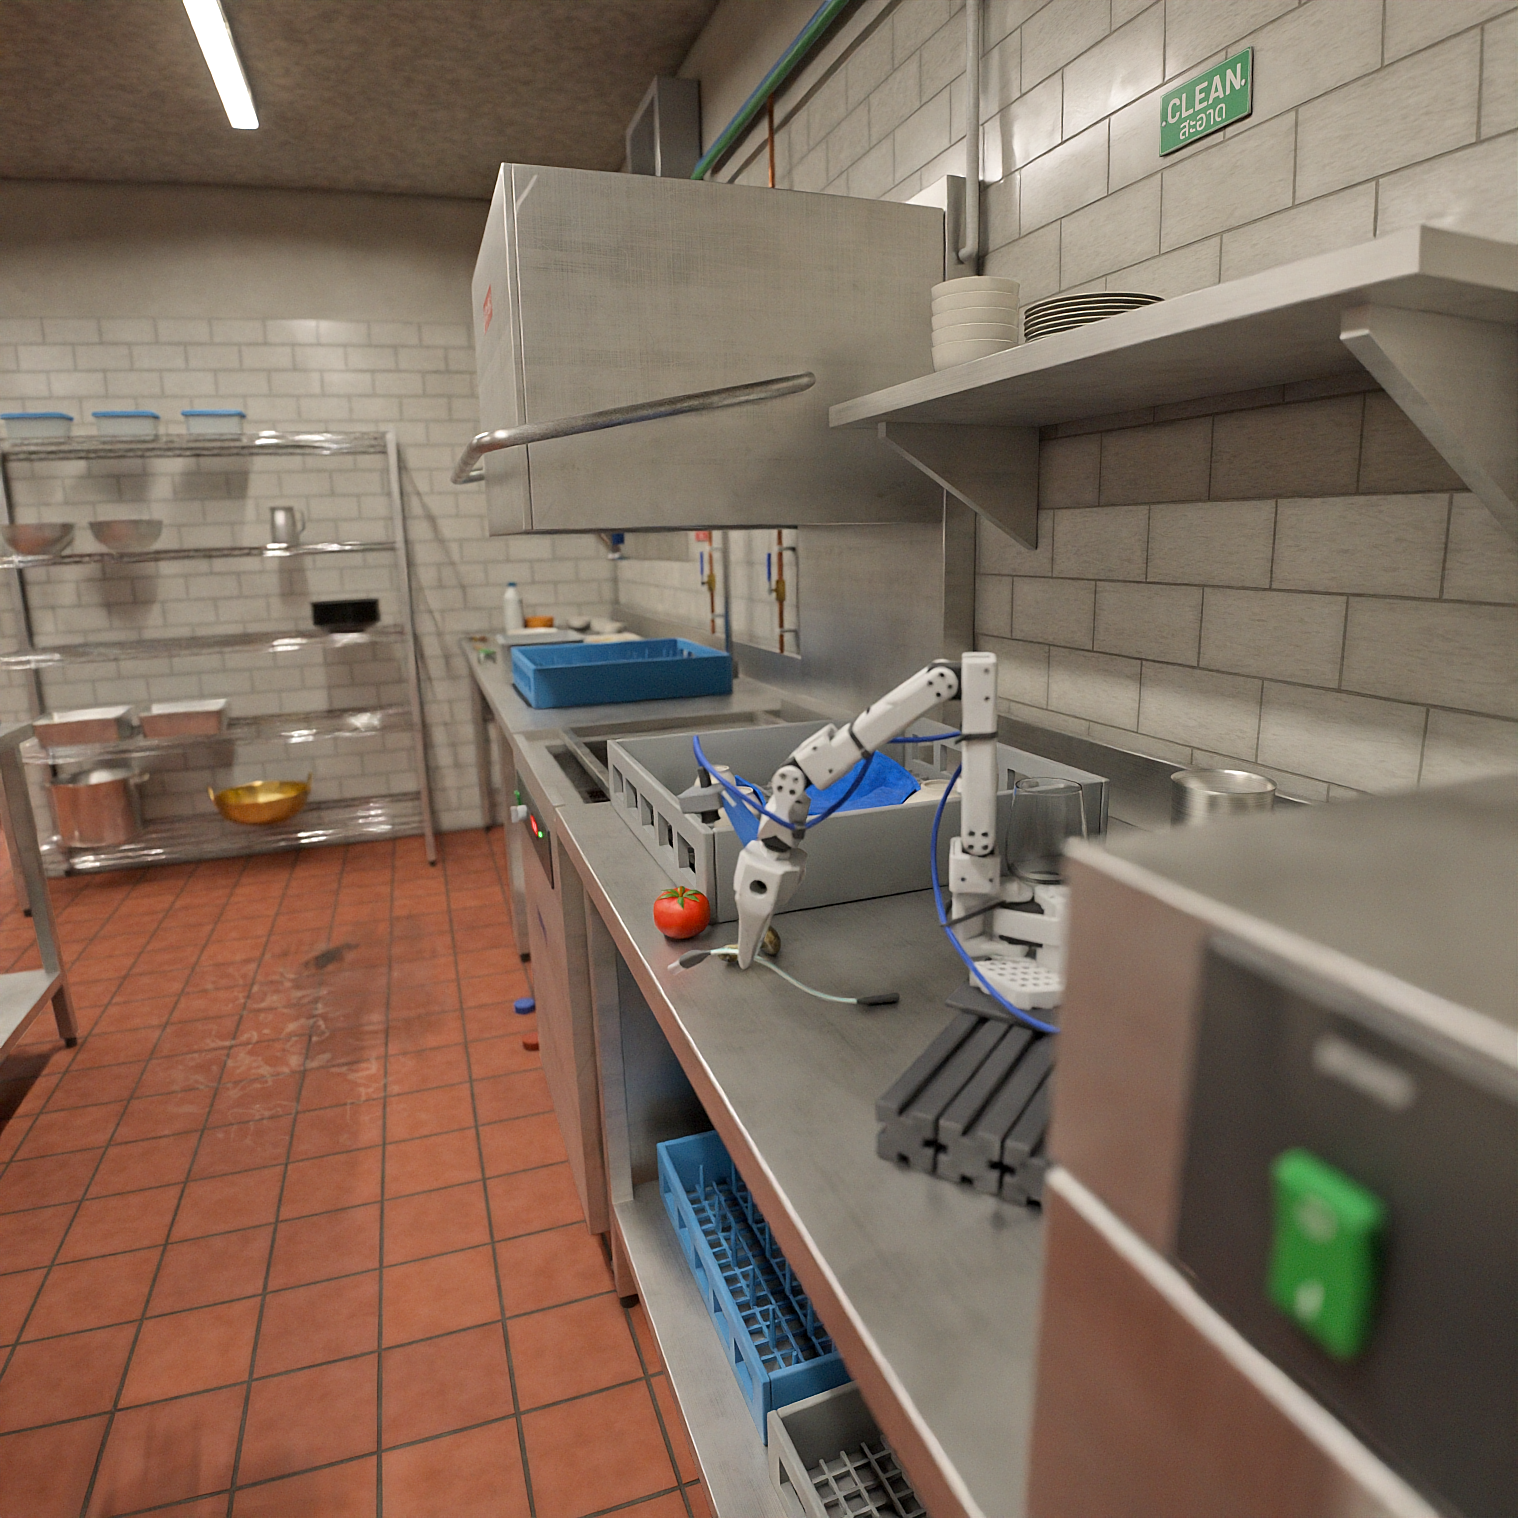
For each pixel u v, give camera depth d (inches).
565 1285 64.70
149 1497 48.44
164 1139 81.10
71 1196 73.26
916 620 66.29
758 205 53.43
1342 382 36.67
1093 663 52.89
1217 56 40.06
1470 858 10.49
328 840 164.47
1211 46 40.28
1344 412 36.75
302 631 156.24
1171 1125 10.13
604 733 82.32
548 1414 54.47
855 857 40.14
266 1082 90.35
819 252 55.19
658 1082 62.45
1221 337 29.85
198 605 150.19
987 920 38.24
